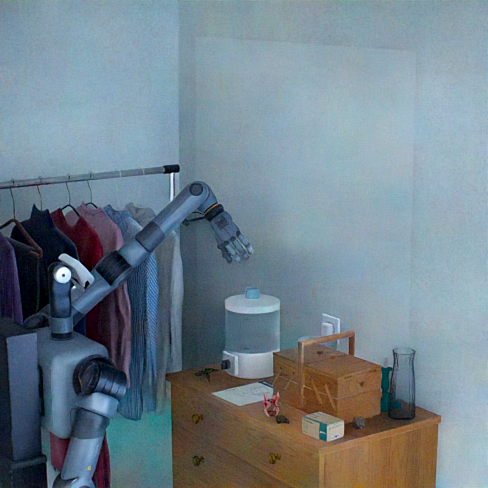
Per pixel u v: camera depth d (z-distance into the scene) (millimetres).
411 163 3638
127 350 4087
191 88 4574
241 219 4403
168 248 4151
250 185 4332
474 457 3558
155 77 4581
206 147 4536
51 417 3260
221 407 3751
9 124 4265
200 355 4742
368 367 3561
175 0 4574
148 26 4526
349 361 3618
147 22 4520
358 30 3761
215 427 3817
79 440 3149
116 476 4777
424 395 3709
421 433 3609
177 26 4599
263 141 4238
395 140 3683
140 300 4150
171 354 4470
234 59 4323
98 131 4479
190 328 4779
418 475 3633
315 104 3978
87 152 4466
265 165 4244
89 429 3148
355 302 3929
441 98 3501
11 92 4248
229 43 4337
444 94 3489
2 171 4279
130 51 4500
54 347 3262
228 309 3954
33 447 3257
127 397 4312
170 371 4257
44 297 4178
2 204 4301
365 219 3841
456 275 3536
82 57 4388
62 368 3214
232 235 3681
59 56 4333
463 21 3391
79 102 4412
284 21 4061
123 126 4537
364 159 3811
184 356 4841
